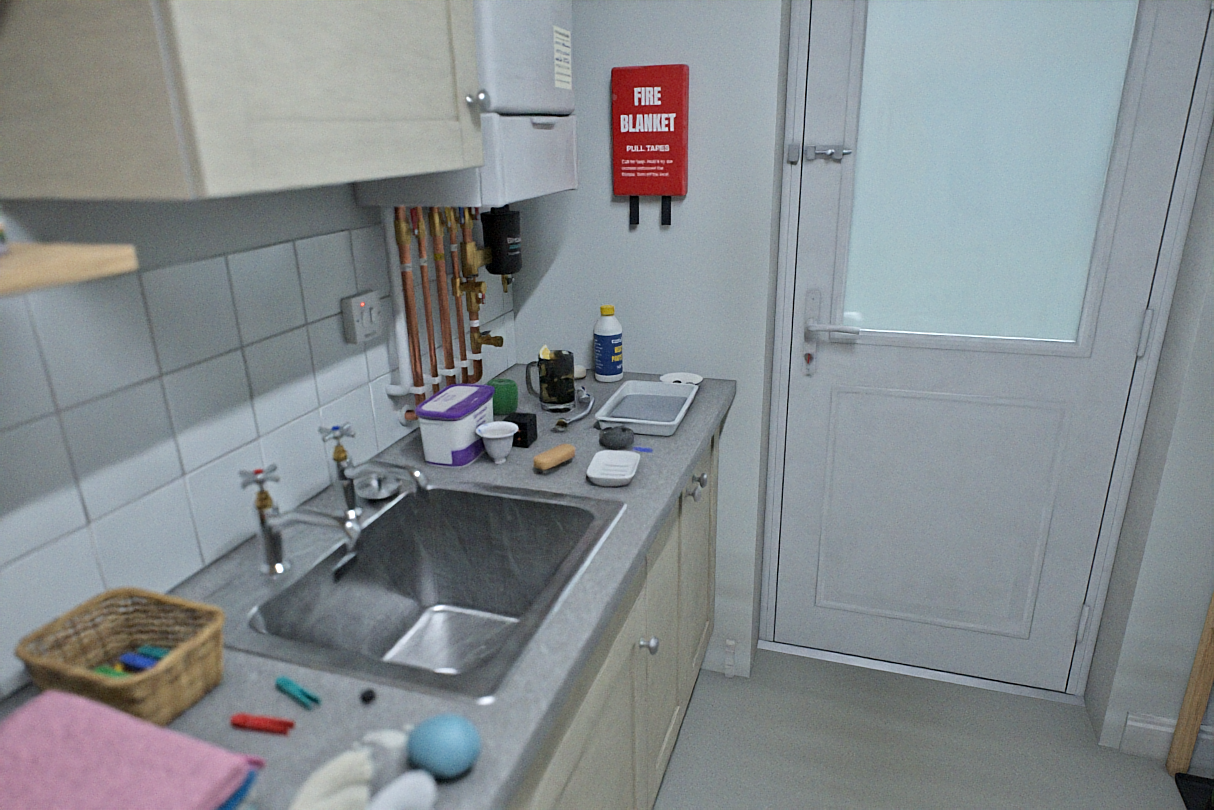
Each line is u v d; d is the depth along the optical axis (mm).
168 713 870
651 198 1931
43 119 805
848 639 2351
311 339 1377
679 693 1867
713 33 1765
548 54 1513
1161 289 1802
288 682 929
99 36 750
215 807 689
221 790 699
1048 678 2193
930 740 2053
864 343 2049
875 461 2142
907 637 2288
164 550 1120
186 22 732
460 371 1894
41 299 922
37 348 923
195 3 740
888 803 1867
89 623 1018
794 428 2189
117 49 749
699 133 1845
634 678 1444
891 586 2247
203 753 724
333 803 711
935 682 2264
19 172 839
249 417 1254
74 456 978
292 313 1326
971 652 2240
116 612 984
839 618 2338
